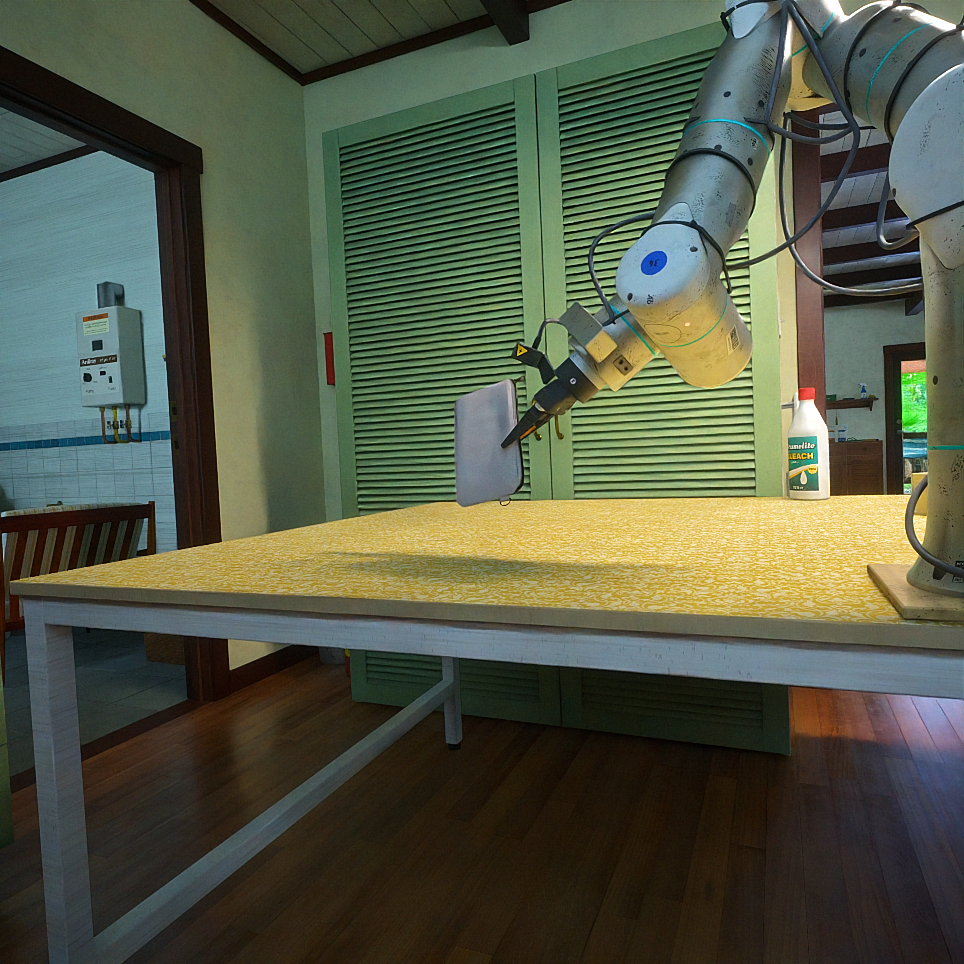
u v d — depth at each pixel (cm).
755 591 64.6
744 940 123.3
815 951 119.8
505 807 173.3
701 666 57.9
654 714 207.2
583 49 268.1
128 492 382.2
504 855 152.6
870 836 153.6
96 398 367.2
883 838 152.6
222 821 172.6
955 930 123.4
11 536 289.6
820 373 239.6
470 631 66.1
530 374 216.8
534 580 75.1
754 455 192.2
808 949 120.8
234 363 276.4
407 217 232.7
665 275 71.0
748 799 171.9
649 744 206.2
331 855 155.6
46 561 307.8
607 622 59.8
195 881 112.8
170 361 259.5
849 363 914.8
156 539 375.6
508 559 90.7
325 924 132.5
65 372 398.3
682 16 252.9
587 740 211.1
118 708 258.1
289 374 307.5
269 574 87.2
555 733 217.3
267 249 296.2
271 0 267.9
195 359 255.8
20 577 302.4
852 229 595.7
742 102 75.4
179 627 80.9
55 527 301.1
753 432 193.0
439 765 198.5
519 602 64.4
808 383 241.3
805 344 241.0
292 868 151.3
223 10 272.5
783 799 171.1
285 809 134.3
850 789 174.6
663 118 197.9
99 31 224.1
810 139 74.6
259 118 293.7
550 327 213.3
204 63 265.7
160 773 201.4
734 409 194.0
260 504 288.2
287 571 89.0
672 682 204.5
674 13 253.9
